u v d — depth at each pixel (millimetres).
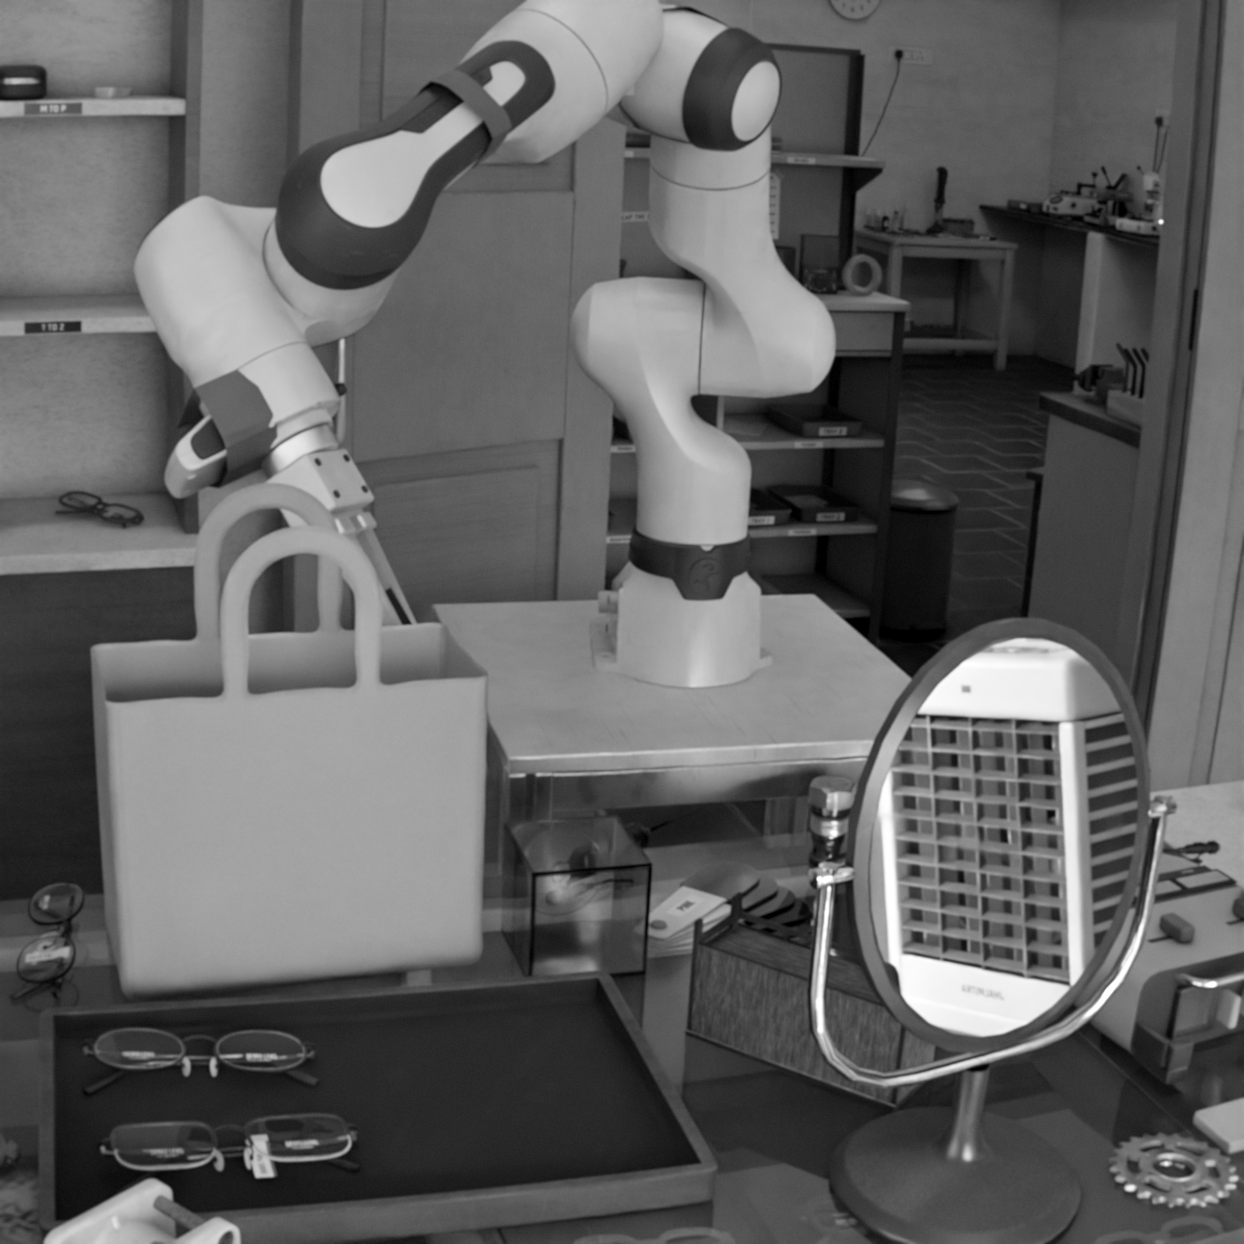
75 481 2403
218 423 1197
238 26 2309
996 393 8610
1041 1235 875
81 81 2256
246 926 1085
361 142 1202
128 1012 1019
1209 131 2821
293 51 2156
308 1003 1048
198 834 1058
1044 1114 1373
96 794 2243
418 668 1194
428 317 2355
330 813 1084
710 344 1729
